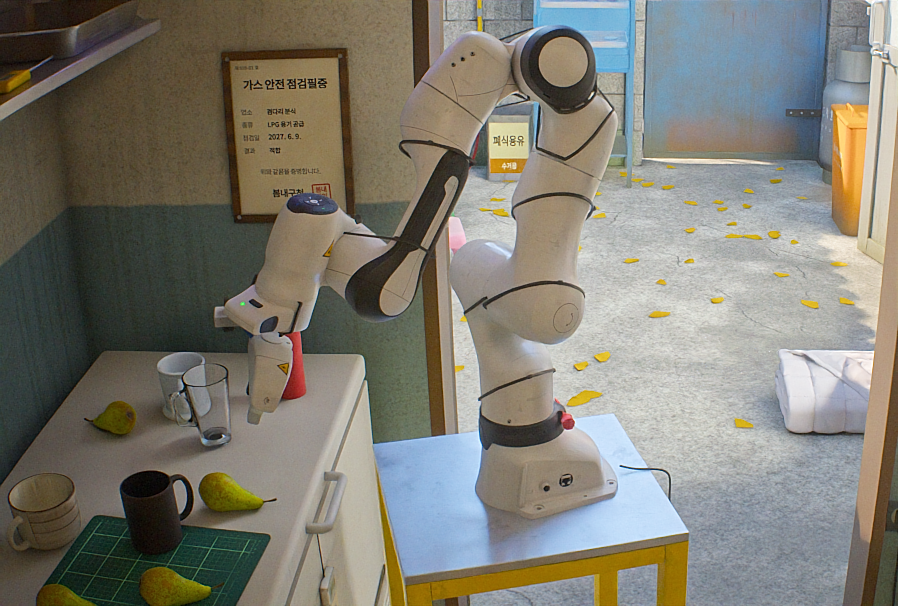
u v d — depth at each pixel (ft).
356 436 6.745
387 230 7.019
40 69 4.816
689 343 13.890
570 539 5.479
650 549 5.536
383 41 6.591
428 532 5.480
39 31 4.889
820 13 20.129
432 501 5.738
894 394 7.646
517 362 5.516
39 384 6.343
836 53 20.227
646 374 13.094
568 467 5.732
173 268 7.016
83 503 5.283
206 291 7.087
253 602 4.699
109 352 6.891
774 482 11.006
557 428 5.702
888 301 7.698
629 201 18.874
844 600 8.829
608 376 13.022
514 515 5.654
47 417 6.442
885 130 15.981
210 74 6.582
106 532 5.060
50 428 5.945
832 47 20.183
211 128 6.704
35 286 6.312
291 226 4.854
